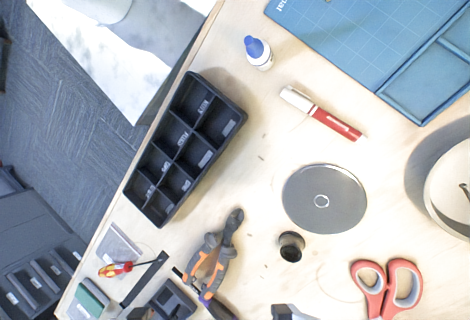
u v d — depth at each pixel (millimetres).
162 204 364
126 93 490
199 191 332
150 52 439
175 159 307
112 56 478
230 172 303
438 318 249
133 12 430
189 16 390
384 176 232
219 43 263
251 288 342
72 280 564
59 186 1980
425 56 194
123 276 469
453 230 196
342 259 274
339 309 293
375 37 203
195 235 359
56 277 1729
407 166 222
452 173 200
